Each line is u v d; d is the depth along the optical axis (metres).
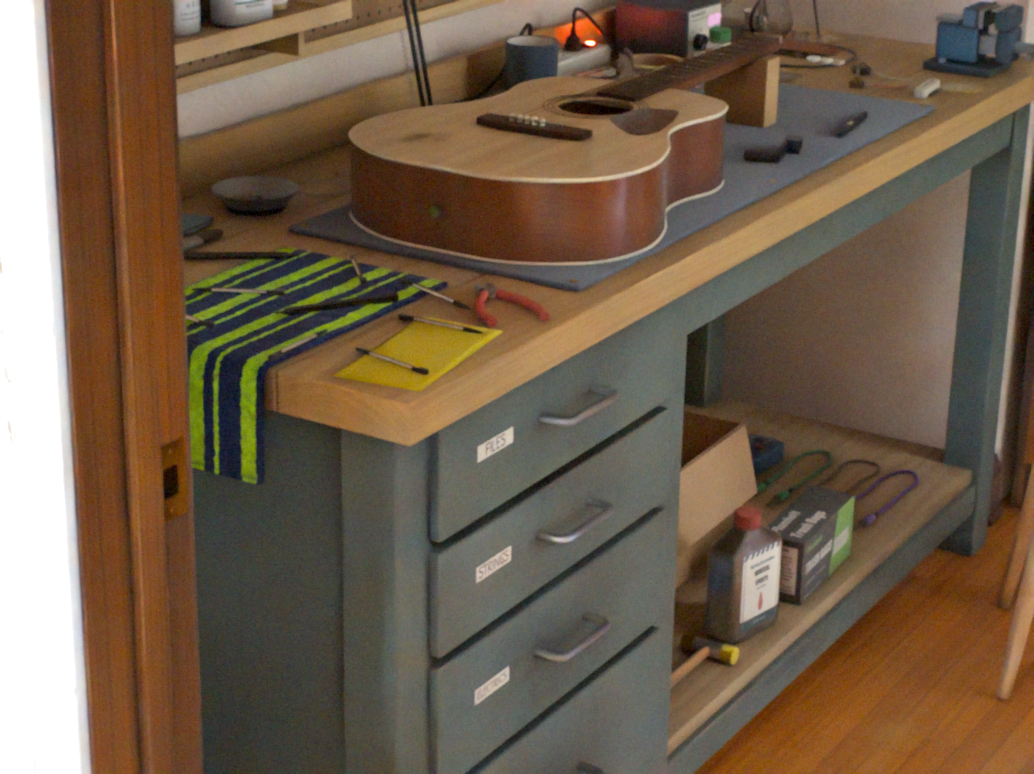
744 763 3.218
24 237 1.648
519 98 2.850
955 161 3.419
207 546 2.407
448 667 2.341
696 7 3.556
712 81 3.170
